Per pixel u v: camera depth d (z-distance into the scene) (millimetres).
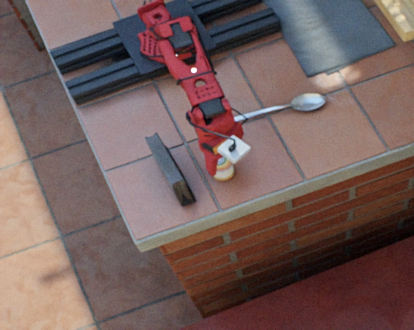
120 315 2312
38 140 2595
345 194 1701
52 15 1741
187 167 1547
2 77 2717
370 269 1842
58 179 2526
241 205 1505
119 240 2414
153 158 1563
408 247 1867
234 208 1504
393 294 1758
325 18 1663
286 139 1552
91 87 1599
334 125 1555
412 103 1559
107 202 2474
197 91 1353
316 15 1668
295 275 2134
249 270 1949
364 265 1858
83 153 2557
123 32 1642
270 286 2136
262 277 2047
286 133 1558
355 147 1530
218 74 1632
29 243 2439
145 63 1604
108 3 1740
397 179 1723
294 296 1837
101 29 1711
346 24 1648
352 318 1733
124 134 1593
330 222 1830
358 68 1606
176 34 1370
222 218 1525
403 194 1831
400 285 1774
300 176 1515
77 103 1624
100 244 2415
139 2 1733
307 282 1863
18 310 2349
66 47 1647
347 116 1561
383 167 1635
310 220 1773
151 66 1599
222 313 1856
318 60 1620
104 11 1731
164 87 1631
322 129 1554
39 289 2371
